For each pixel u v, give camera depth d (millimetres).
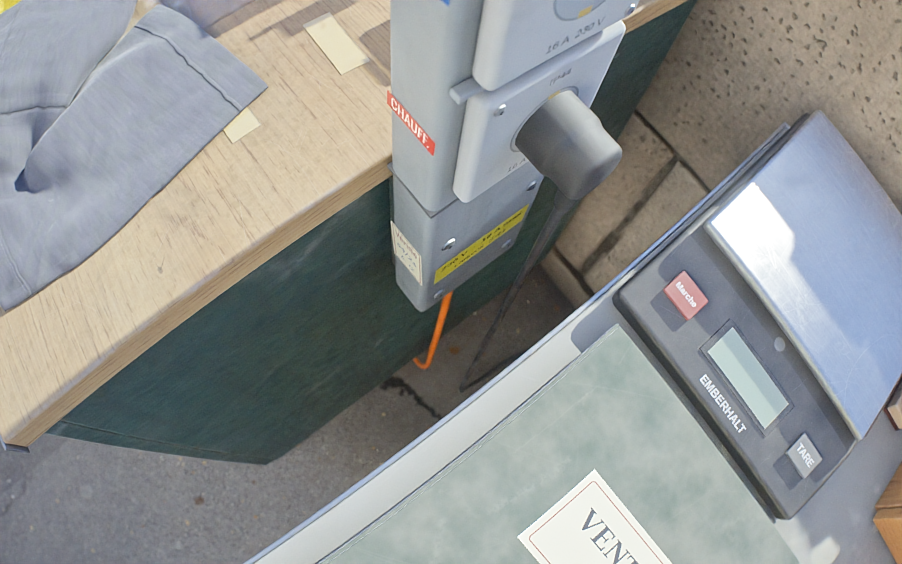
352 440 1023
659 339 325
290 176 296
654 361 340
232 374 441
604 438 304
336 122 308
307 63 321
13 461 938
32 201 274
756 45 451
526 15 167
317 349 547
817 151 349
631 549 284
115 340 262
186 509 955
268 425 666
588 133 236
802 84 431
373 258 449
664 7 379
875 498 316
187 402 420
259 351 442
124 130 292
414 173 283
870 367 300
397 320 671
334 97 314
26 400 247
